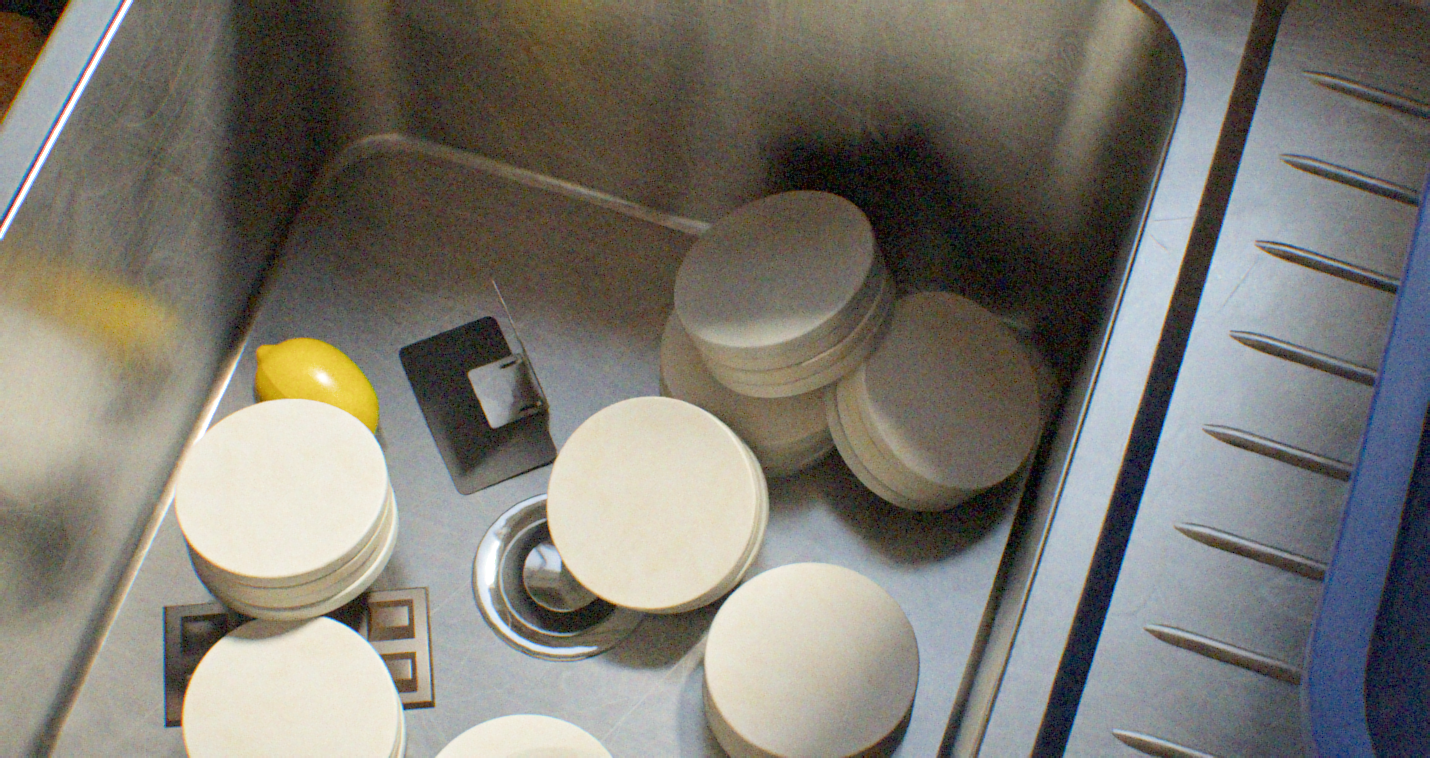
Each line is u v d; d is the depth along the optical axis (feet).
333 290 4.564
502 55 4.404
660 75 4.305
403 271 4.584
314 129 4.577
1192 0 3.751
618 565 4.190
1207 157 3.629
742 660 4.133
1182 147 3.635
